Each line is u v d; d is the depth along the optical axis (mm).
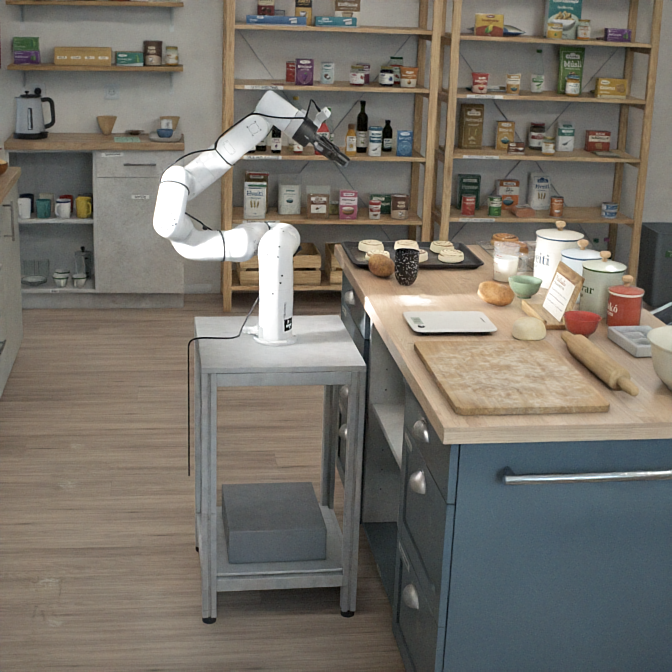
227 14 5896
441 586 2516
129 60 6100
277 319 3284
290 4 6305
